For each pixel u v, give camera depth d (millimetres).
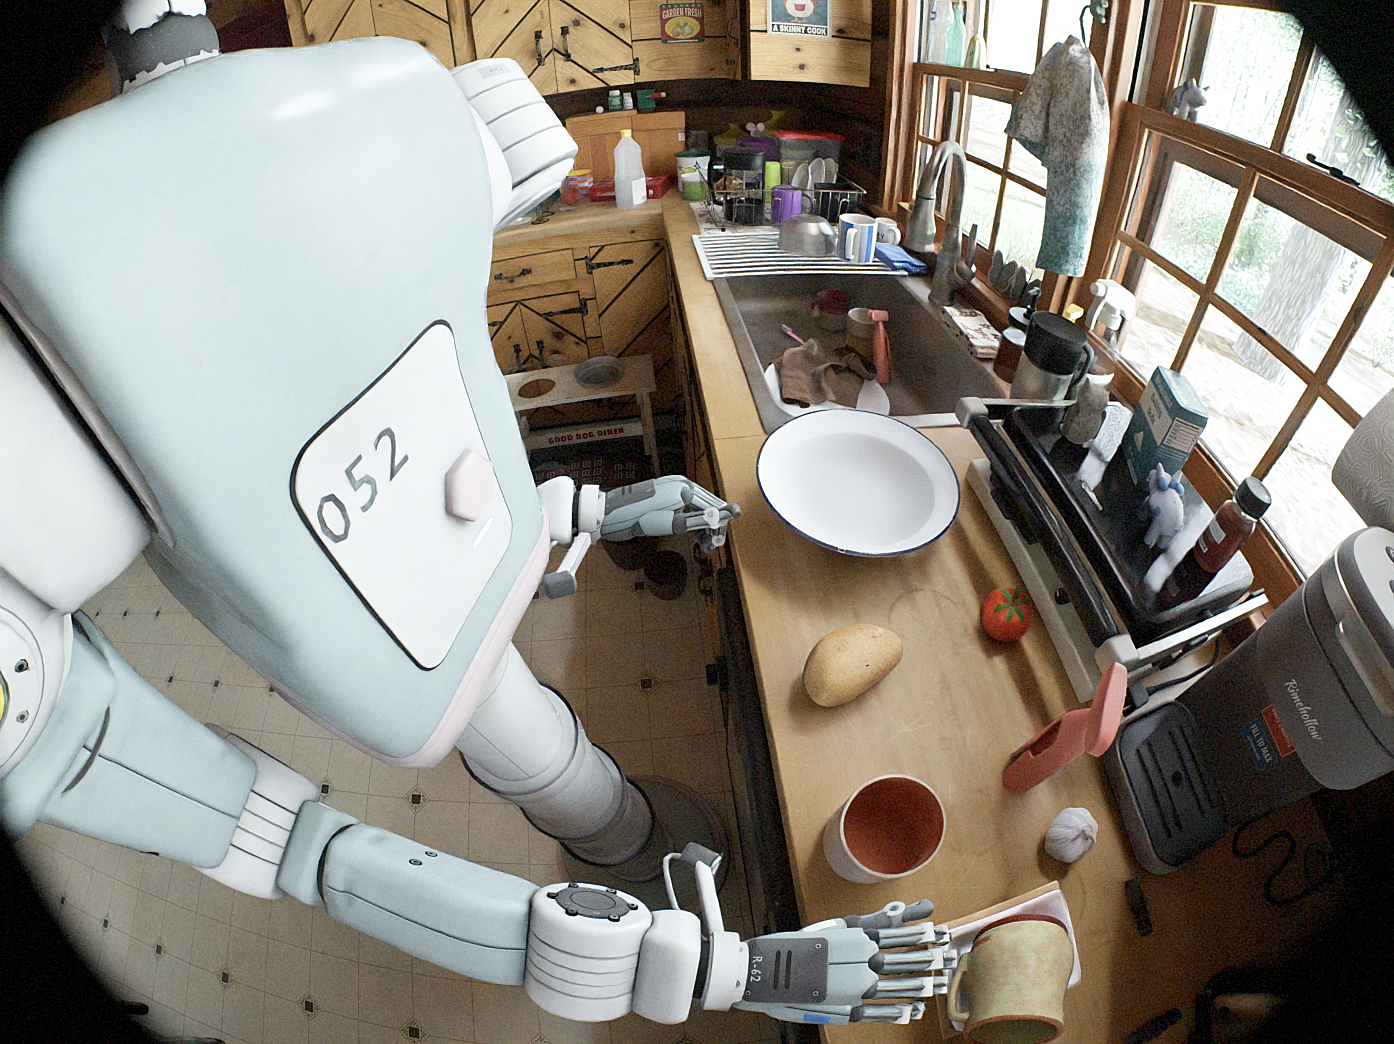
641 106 1630
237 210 77
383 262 123
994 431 537
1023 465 534
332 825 195
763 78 1179
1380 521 182
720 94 1710
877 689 472
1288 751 236
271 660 144
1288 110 252
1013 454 565
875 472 645
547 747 403
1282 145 282
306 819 189
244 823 161
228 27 975
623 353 1877
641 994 172
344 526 151
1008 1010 183
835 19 1039
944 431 726
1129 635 371
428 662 207
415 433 180
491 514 242
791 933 198
